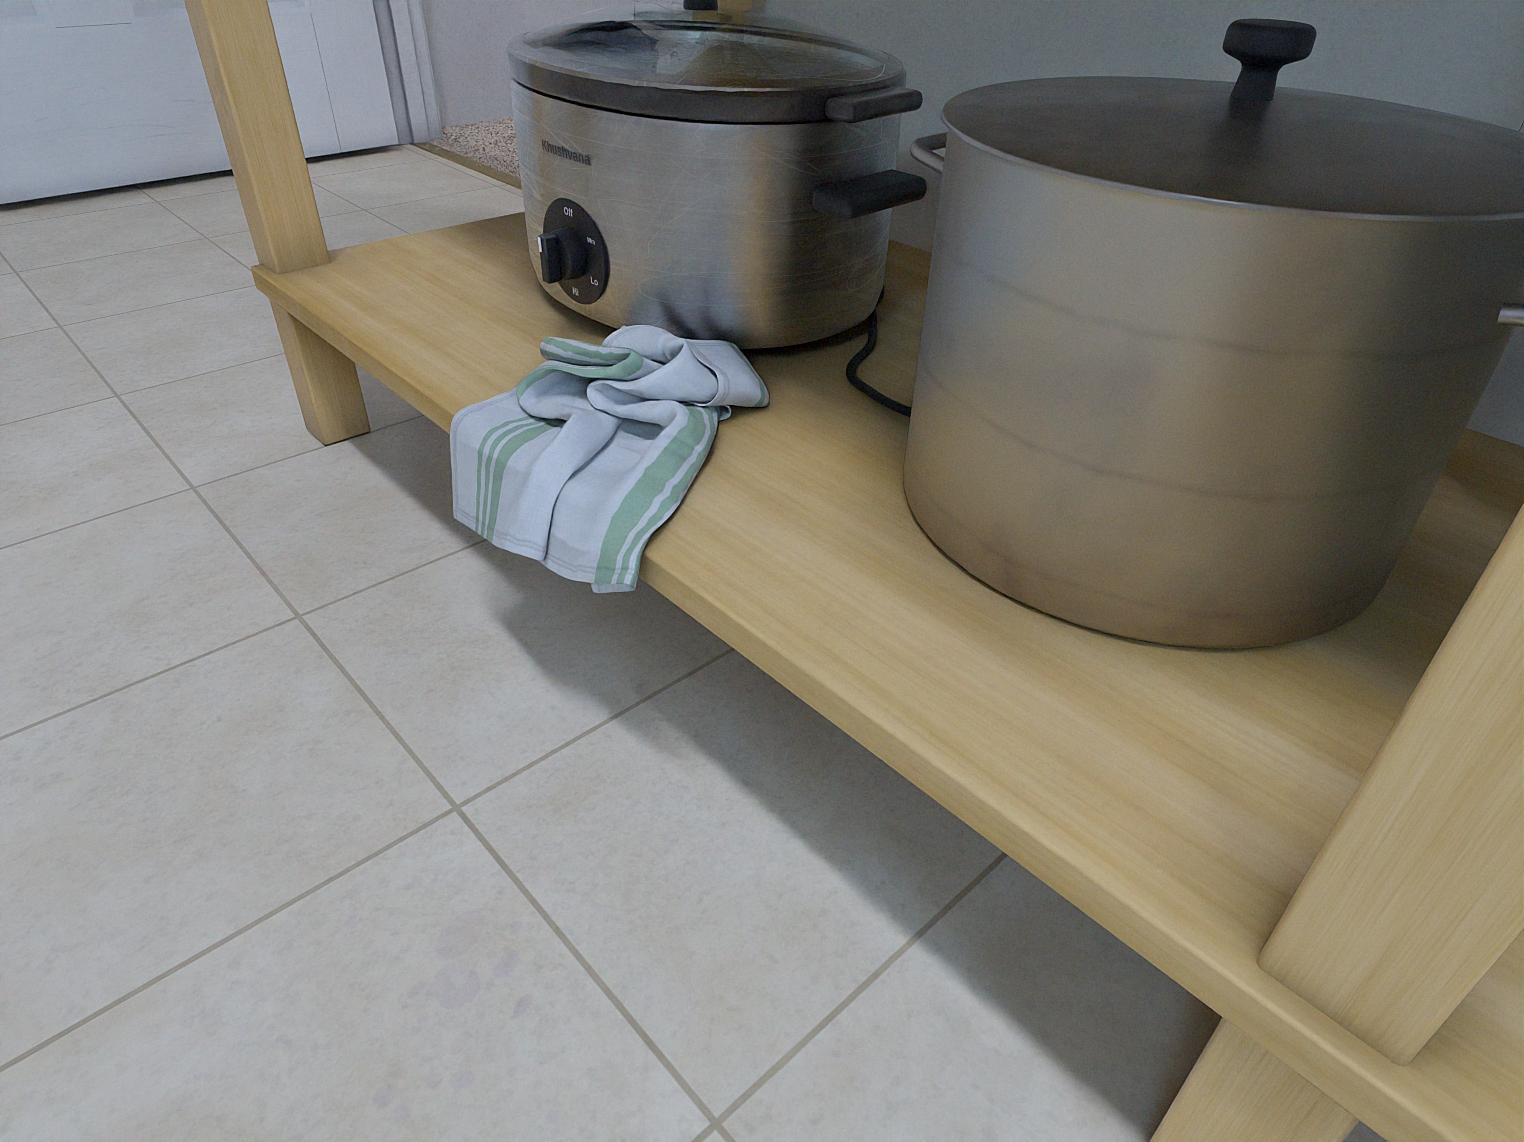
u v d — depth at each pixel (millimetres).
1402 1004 268
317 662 639
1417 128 389
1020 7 808
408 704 610
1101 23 765
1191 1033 449
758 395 594
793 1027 446
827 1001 456
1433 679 228
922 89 908
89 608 678
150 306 1132
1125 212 338
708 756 581
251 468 839
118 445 865
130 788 549
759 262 609
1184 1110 353
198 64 1495
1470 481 556
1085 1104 421
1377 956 268
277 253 771
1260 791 360
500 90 1986
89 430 886
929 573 468
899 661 415
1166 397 363
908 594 453
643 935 482
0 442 864
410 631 667
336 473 836
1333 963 280
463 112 1954
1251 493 376
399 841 524
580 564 496
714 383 579
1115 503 395
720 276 614
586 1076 425
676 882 508
